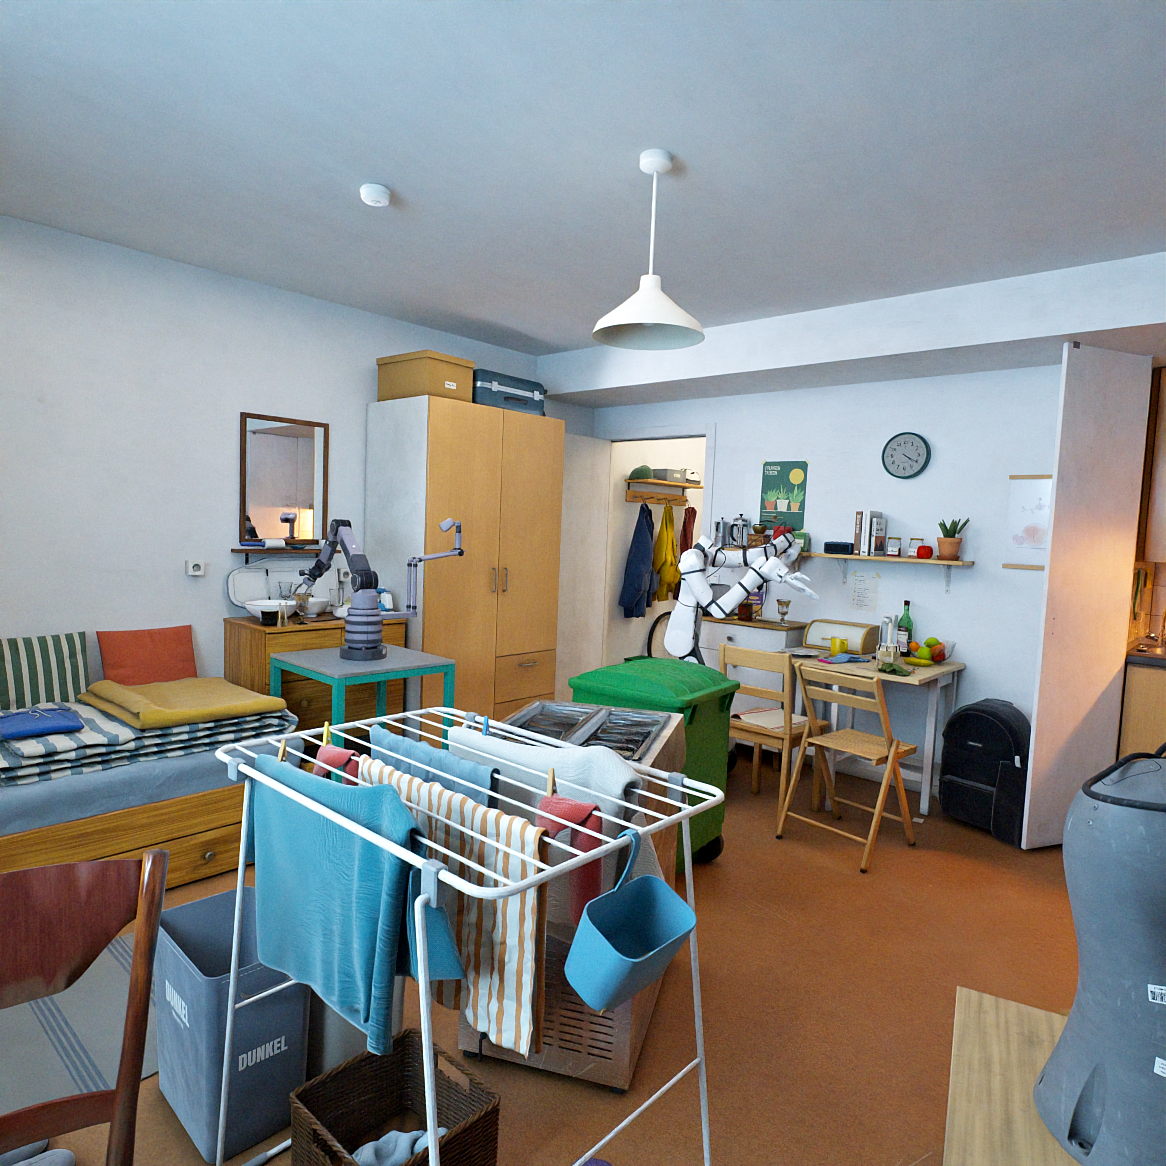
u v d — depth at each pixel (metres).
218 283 3.656
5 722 2.706
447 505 4.027
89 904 1.068
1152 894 0.819
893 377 4.154
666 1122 1.786
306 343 4.003
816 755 3.821
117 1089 1.062
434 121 2.193
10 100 2.172
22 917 1.028
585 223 2.888
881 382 4.272
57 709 2.866
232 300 3.709
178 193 2.764
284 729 3.159
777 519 4.716
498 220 2.893
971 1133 0.892
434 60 1.902
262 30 1.811
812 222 2.794
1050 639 3.360
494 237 3.067
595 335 2.431
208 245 3.293
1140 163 2.270
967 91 1.942
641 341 2.547
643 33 1.766
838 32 1.735
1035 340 3.283
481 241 3.116
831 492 4.483
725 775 3.133
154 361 3.478
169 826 2.754
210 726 2.900
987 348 3.452
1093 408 3.339
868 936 2.656
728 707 3.085
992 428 3.905
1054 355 3.530
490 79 1.974
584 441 5.372
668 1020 2.158
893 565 4.255
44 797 2.476
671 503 6.467
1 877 1.017
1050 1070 0.935
